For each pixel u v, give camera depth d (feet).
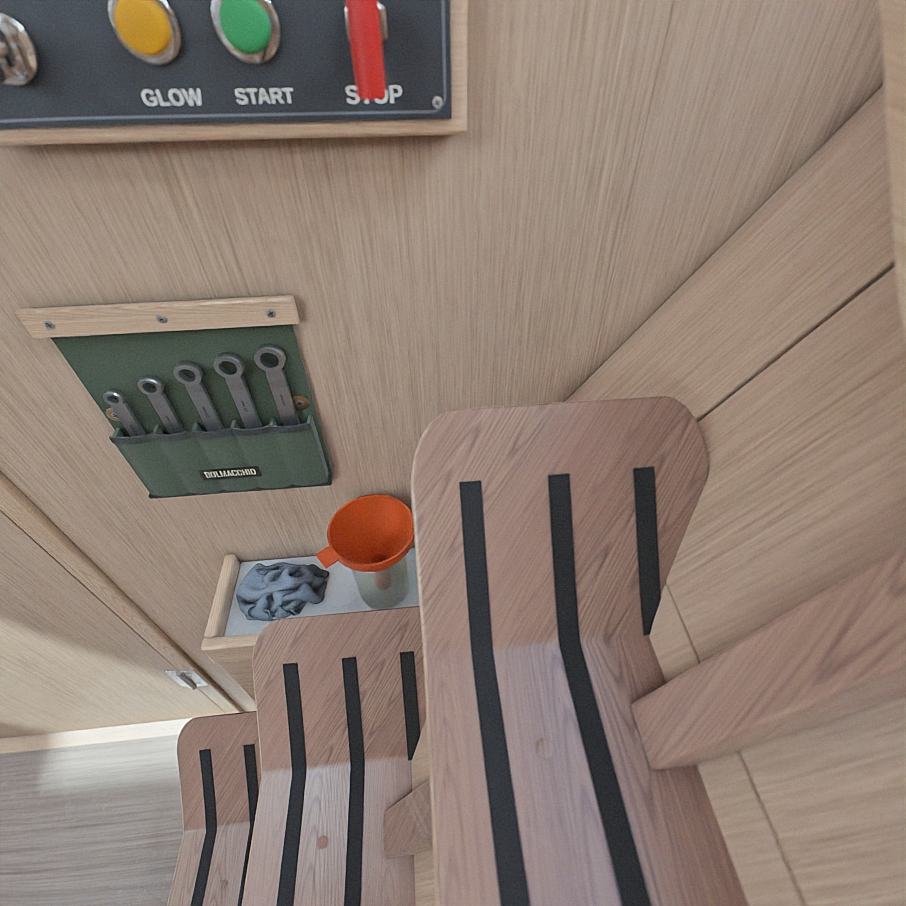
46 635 2.432
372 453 1.787
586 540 1.121
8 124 0.894
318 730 1.700
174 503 1.865
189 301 1.269
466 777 0.931
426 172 1.142
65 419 1.532
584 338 1.526
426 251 1.277
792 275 1.131
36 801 3.160
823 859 0.749
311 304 1.348
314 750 1.699
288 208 1.166
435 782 0.925
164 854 2.982
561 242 1.298
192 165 1.081
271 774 1.683
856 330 0.973
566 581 1.115
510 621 1.108
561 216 1.248
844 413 0.940
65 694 2.955
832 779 0.773
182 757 2.269
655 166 1.185
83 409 1.513
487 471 1.095
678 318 1.384
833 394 0.968
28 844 3.001
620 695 1.036
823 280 1.065
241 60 0.867
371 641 1.703
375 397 1.605
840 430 0.936
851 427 0.922
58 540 1.907
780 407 1.050
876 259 0.986
